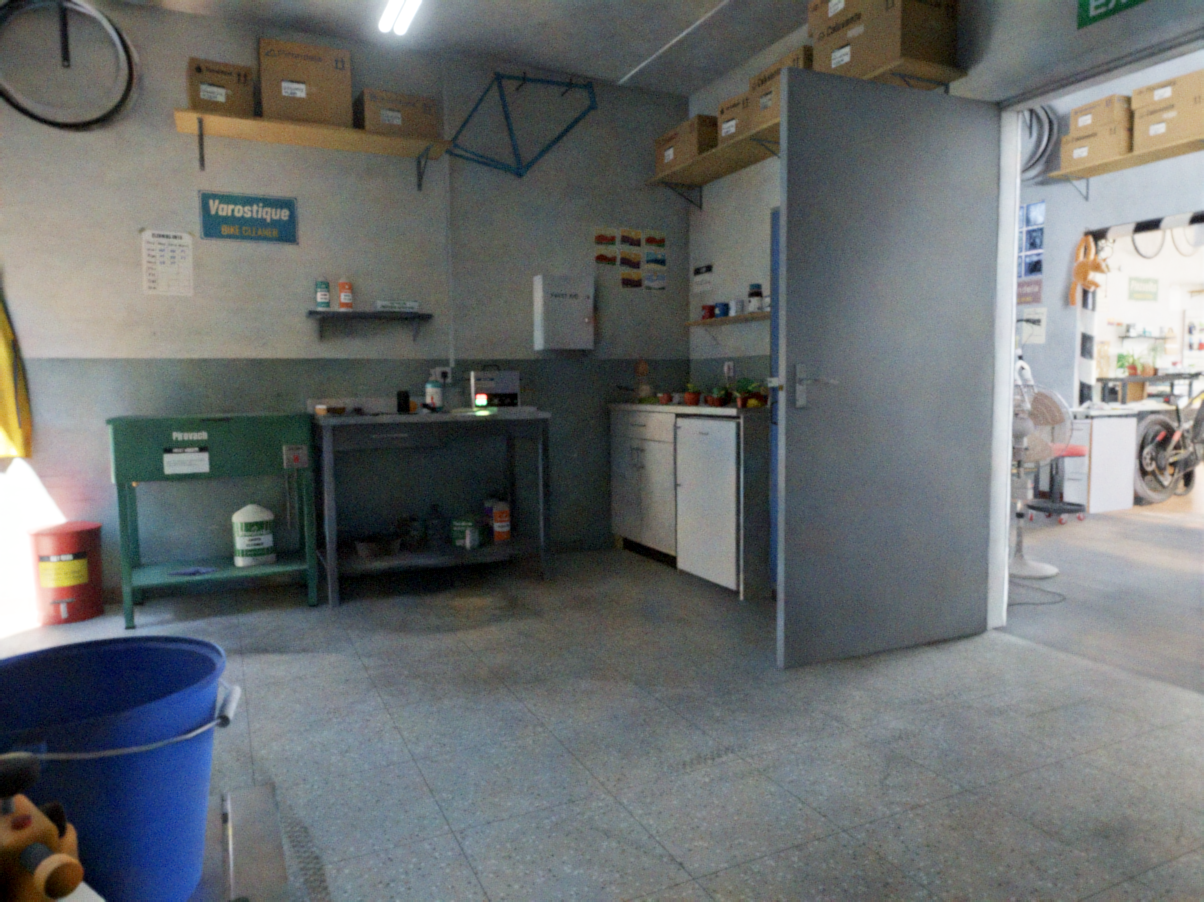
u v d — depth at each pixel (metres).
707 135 4.375
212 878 0.922
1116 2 2.668
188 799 0.860
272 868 0.940
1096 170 6.178
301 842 1.821
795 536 2.832
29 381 3.670
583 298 4.671
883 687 2.699
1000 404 3.255
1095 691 2.643
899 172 2.902
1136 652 3.013
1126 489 6.295
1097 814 1.899
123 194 3.777
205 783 0.897
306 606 3.779
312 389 4.198
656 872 1.694
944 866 1.703
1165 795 1.981
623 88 4.843
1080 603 3.677
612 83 4.774
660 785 2.060
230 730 2.421
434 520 4.300
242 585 4.118
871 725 2.403
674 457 4.184
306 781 2.103
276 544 4.175
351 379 4.280
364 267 4.269
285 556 4.000
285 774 2.142
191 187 3.896
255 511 3.801
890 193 2.892
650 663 2.957
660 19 3.970
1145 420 6.444
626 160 4.885
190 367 3.947
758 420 3.761
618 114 4.841
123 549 3.417
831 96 2.760
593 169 4.796
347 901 1.611
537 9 3.849
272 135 3.922
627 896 1.616
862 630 2.986
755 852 1.762
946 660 2.952
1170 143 5.543
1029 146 6.870
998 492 3.287
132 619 3.450
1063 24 2.841
